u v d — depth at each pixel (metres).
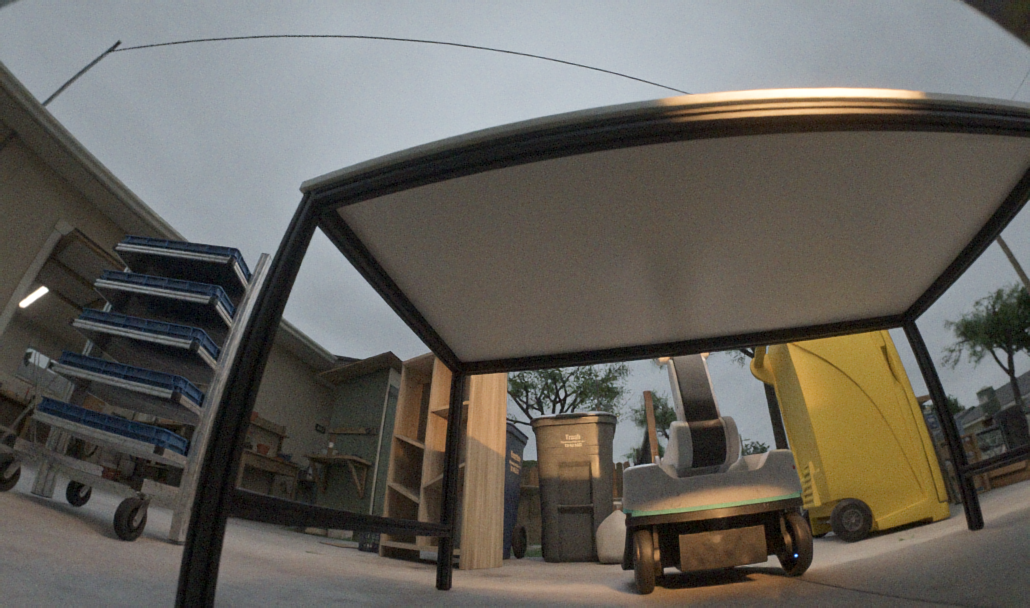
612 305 1.061
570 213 0.769
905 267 0.834
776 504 0.904
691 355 1.312
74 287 3.135
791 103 0.506
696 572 1.278
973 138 0.465
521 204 0.752
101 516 0.968
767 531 1.013
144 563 0.574
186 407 1.066
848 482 1.405
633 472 1.089
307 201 0.685
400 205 0.753
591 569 1.729
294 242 0.630
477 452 2.008
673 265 0.901
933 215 0.658
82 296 3.306
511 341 1.256
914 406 1.344
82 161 2.336
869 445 1.420
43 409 0.817
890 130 0.475
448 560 1.064
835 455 1.490
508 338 1.238
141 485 0.810
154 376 1.017
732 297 1.008
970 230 0.672
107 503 1.444
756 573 1.022
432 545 1.952
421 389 2.693
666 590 0.954
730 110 0.528
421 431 2.576
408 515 2.260
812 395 1.667
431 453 2.169
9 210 1.924
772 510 0.961
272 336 0.564
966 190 0.574
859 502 1.318
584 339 1.236
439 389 2.384
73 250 2.587
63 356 0.923
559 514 2.363
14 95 1.597
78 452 5.430
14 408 4.275
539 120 0.601
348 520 0.687
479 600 0.892
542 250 0.871
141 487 0.809
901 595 0.412
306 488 5.603
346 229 0.791
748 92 0.526
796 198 0.685
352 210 0.761
